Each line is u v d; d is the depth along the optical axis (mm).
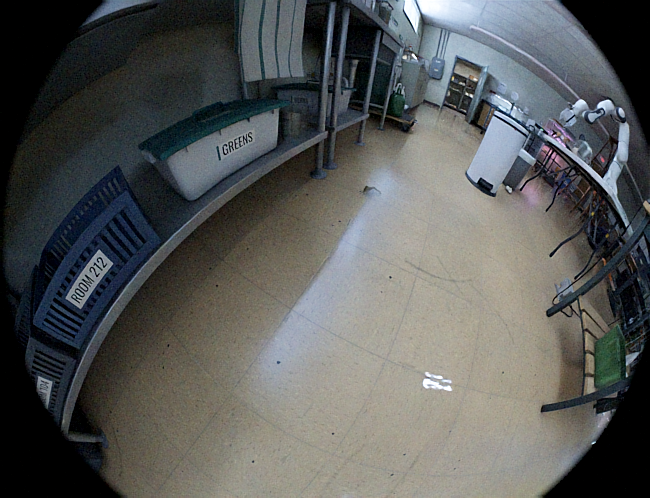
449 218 832
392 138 1454
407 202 867
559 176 3075
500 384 344
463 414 307
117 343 302
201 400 302
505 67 2272
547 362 336
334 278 586
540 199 1420
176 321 426
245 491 139
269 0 139
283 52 269
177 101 503
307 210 767
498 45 1696
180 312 447
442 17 1811
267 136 539
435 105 4654
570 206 2076
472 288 589
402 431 301
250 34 185
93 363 194
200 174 390
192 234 639
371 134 1449
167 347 368
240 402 327
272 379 382
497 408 288
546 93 1801
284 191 837
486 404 310
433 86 4211
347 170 997
